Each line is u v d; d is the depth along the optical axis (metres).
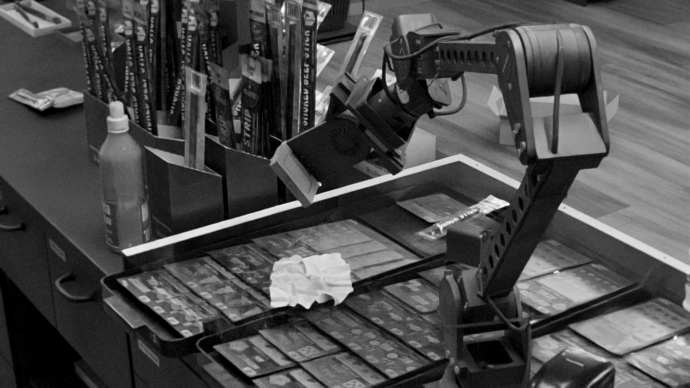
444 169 2.346
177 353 1.821
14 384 2.809
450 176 2.361
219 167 2.142
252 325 1.862
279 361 1.788
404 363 1.770
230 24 2.988
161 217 2.128
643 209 4.538
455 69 1.452
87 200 2.322
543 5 7.042
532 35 1.173
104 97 2.377
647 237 4.328
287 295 1.864
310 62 2.235
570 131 1.177
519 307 1.483
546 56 1.167
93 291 2.164
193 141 2.115
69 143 2.587
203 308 1.923
